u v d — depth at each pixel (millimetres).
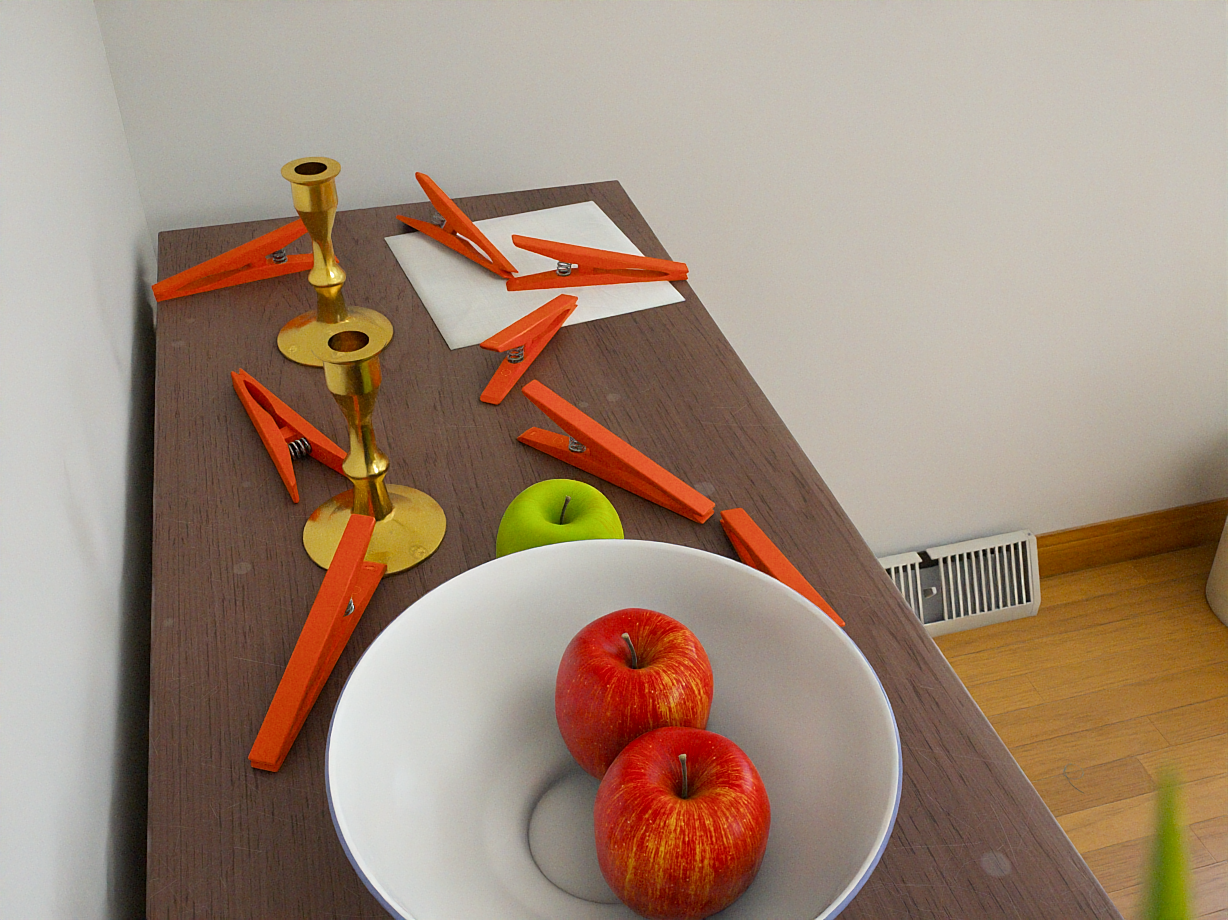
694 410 875
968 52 1345
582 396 888
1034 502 1825
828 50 1297
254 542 756
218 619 703
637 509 786
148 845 583
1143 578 1916
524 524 671
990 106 1394
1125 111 1451
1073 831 1540
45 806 496
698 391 894
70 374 695
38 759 497
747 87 1296
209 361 920
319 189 859
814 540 763
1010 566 1839
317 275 905
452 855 543
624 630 575
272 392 888
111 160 1019
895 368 1589
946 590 1815
